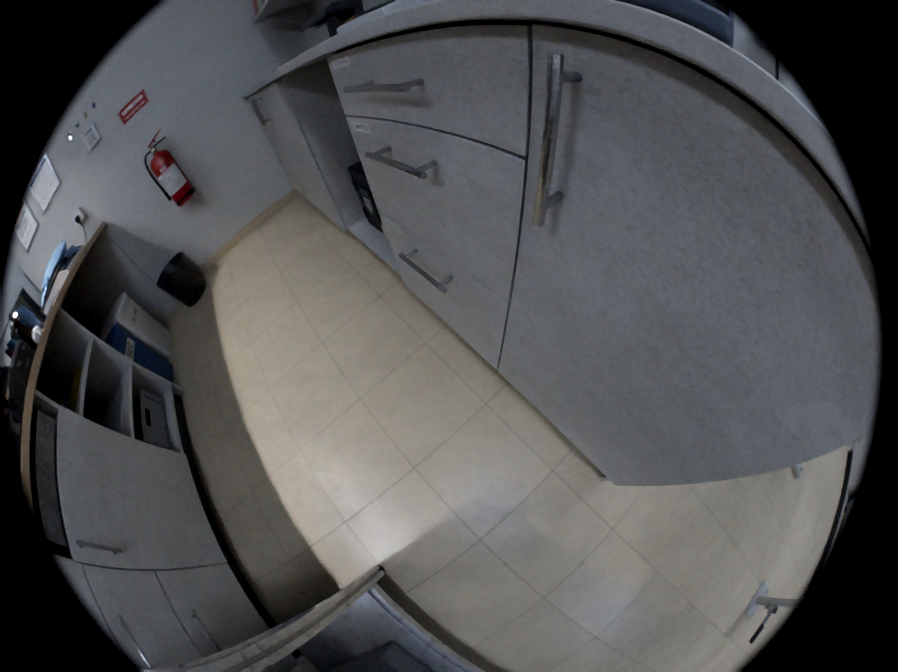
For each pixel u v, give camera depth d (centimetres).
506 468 75.0
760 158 5.2
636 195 16.9
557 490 69.6
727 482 54.2
